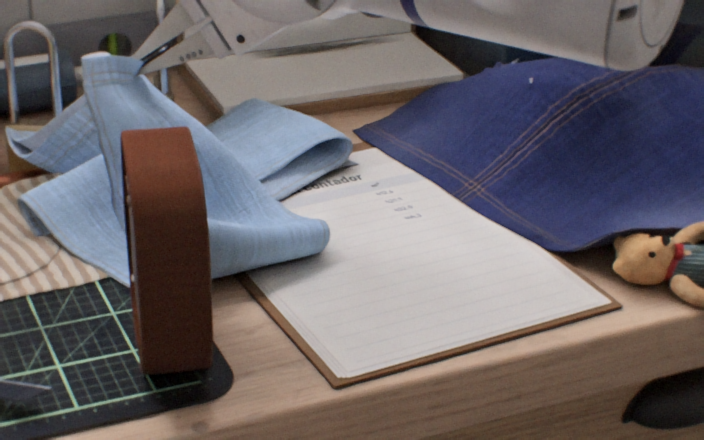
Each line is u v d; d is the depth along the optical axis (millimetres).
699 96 1162
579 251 1050
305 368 905
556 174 1116
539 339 941
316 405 872
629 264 989
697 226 1015
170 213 814
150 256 811
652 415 1063
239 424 854
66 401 861
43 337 925
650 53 694
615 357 960
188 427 846
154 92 1058
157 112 1035
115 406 858
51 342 920
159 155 847
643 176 1128
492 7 684
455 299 976
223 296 983
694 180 1128
